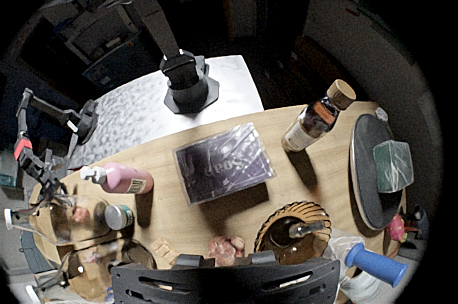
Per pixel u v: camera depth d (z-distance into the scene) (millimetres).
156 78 508
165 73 311
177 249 252
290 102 881
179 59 271
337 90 79
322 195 218
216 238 217
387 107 227
